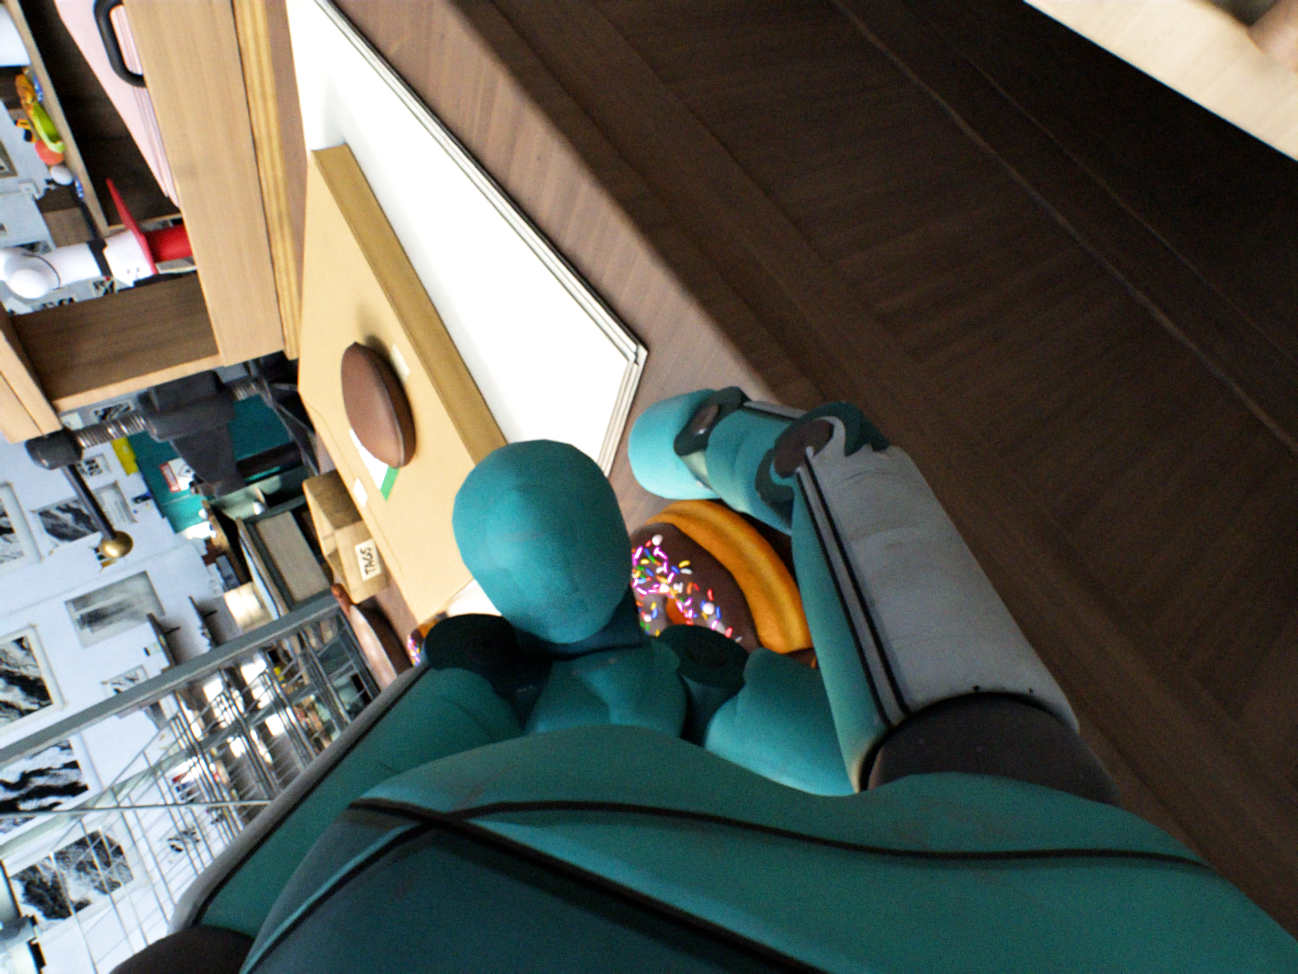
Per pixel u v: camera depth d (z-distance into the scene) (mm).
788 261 351
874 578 76
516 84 337
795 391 292
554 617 97
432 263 462
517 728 98
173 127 640
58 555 5651
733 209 358
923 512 84
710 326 297
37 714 5112
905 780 54
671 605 341
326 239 526
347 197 483
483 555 89
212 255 767
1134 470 359
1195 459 379
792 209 380
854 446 96
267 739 5466
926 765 59
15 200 5509
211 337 903
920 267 389
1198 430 393
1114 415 377
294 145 609
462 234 415
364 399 506
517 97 337
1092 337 407
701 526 303
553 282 359
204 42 601
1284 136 191
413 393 503
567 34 391
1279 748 297
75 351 841
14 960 1537
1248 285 489
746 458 116
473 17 352
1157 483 359
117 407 6361
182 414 1250
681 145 372
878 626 71
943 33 544
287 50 539
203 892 64
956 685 62
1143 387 398
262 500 5742
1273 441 410
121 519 5915
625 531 103
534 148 342
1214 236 511
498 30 353
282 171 733
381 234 485
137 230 2428
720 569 287
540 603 94
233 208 738
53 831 1665
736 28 459
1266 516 373
